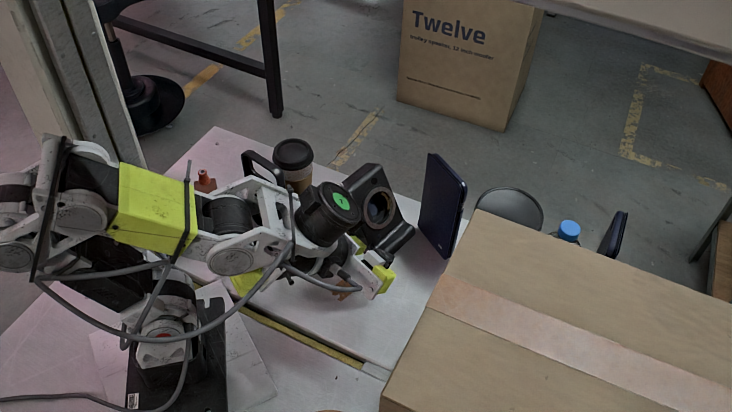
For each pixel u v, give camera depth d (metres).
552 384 0.545
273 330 0.805
